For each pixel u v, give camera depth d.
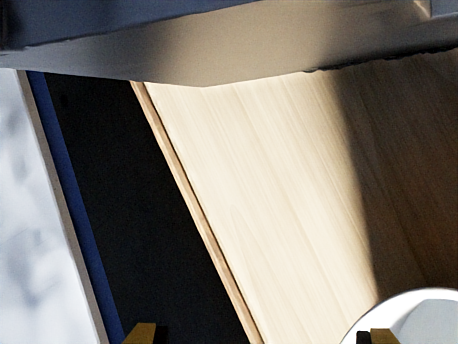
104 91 1.432
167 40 0.243
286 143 0.410
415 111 0.387
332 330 0.407
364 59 0.382
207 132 0.425
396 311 0.330
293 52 0.316
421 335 0.386
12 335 0.617
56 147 0.628
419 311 0.385
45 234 0.603
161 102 0.433
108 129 1.433
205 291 1.383
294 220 0.411
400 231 0.393
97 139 1.442
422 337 0.386
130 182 1.423
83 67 0.279
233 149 0.420
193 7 0.204
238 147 0.419
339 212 0.403
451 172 0.383
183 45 0.258
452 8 0.272
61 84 1.462
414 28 0.291
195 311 1.392
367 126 0.396
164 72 0.326
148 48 0.254
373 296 0.399
